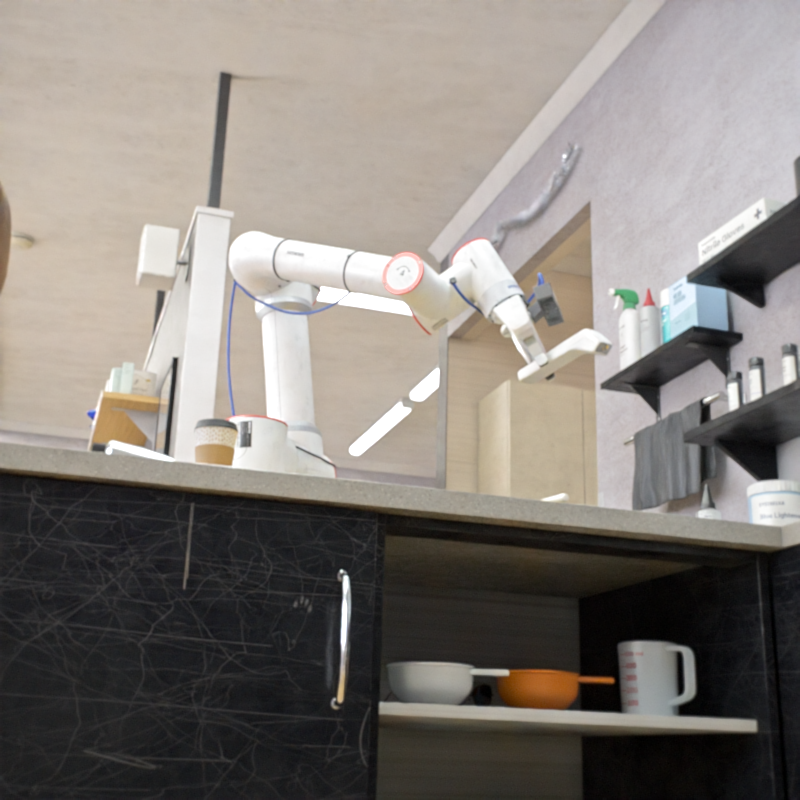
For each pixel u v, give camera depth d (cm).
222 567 139.1
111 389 395.5
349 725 138.2
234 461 194.6
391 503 146.7
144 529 137.4
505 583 204.3
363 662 141.1
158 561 136.8
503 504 151.7
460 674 156.7
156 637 134.1
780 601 163.3
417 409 705.1
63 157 420.1
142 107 385.8
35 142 410.3
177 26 342.3
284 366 215.5
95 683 130.5
